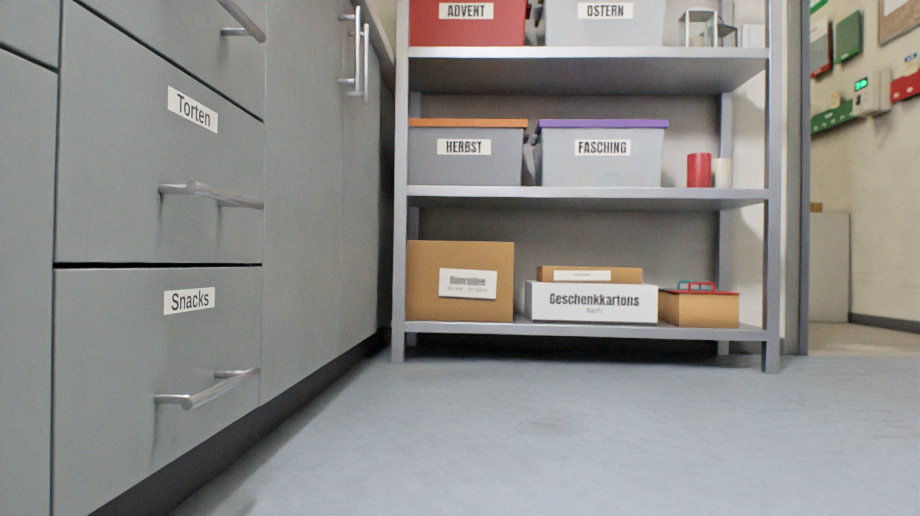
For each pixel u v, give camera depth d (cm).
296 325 101.1
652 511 75.8
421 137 188.3
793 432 113.3
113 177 50.8
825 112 376.0
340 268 131.4
